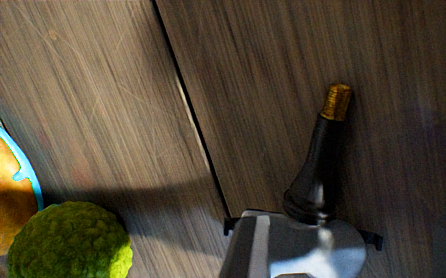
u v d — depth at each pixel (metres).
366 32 0.120
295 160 0.150
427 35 0.113
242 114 0.152
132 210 0.207
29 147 0.225
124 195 0.205
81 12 0.166
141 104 0.173
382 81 0.124
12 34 0.191
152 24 0.153
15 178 0.210
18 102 0.212
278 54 0.135
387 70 0.122
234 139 0.159
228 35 0.141
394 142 0.130
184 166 0.177
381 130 0.130
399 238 0.144
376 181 0.139
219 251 0.191
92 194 0.217
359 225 0.150
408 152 0.130
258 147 0.155
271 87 0.142
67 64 0.183
